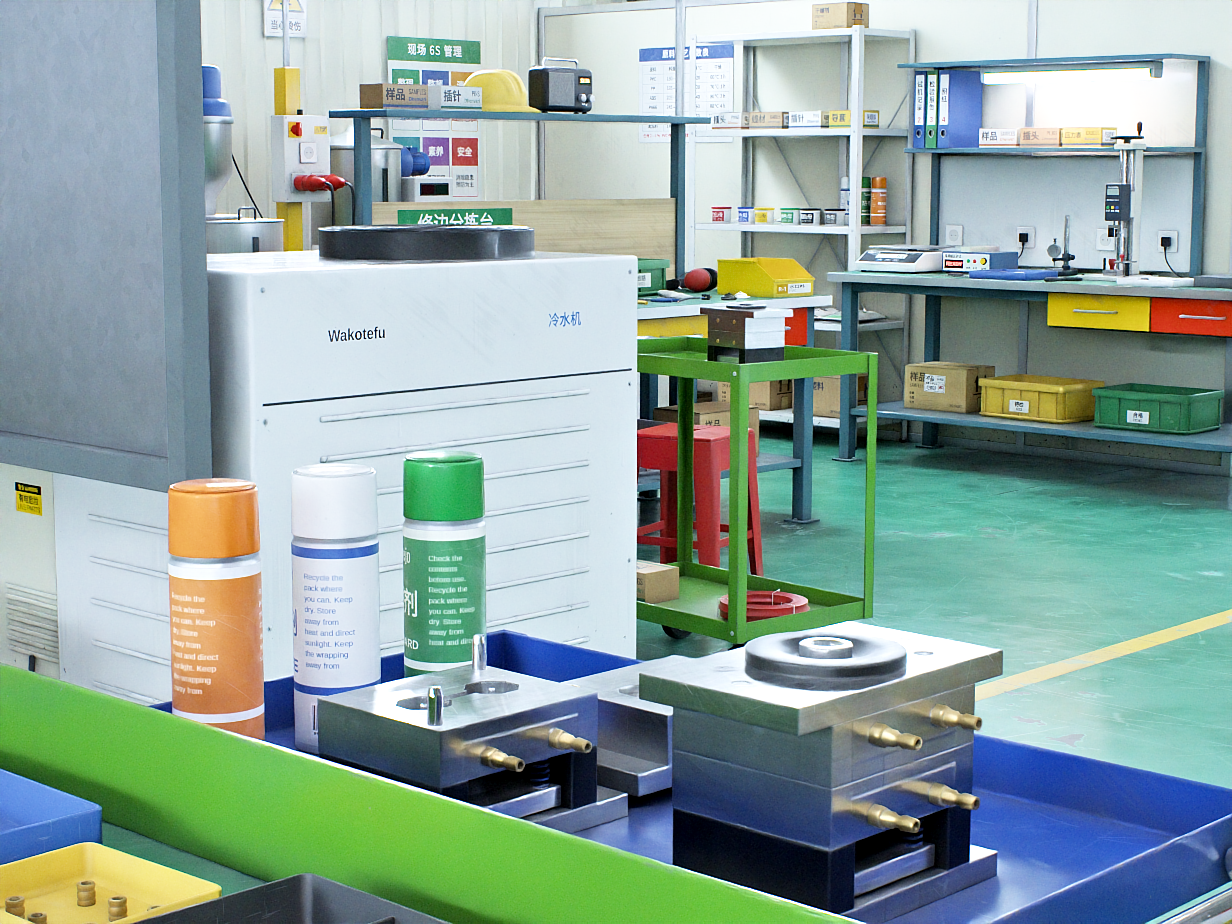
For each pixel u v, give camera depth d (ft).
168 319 10.990
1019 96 29.472
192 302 10.940
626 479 13.330
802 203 32.262
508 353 12.492
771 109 32.492
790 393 32.109
